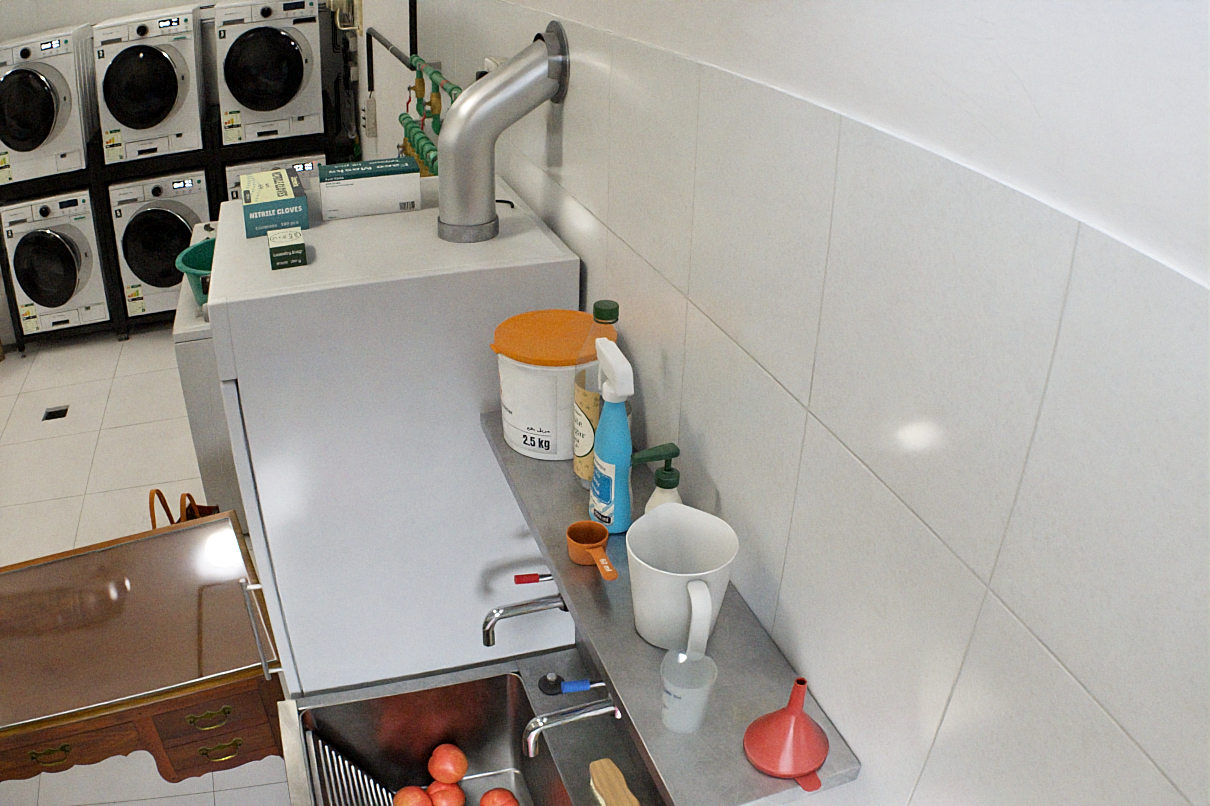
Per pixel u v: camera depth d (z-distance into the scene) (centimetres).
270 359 145.1
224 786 256.7
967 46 62.3
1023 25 56.1
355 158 572.3
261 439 151.0
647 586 102.0
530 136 177.3
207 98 545.1
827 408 90.1
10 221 475.2
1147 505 52.1
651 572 100.2
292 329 144.0
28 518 370.0
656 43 116.4
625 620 110.9
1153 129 47.4
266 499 156.5
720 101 100.9
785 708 90.8
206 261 353.8
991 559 68.5
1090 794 58.1
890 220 75.3
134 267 508.1
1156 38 45.2
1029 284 60.4
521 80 150.0
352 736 180.1
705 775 90.1
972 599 71.3
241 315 140.0
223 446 345.3
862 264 80.5
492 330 155.5
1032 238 59.3
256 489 156.6
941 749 76.9
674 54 110.0
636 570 102.4
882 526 83.3
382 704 178.5
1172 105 45.5
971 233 65.6
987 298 65.1
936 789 77.9
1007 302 63.0
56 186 474.0
